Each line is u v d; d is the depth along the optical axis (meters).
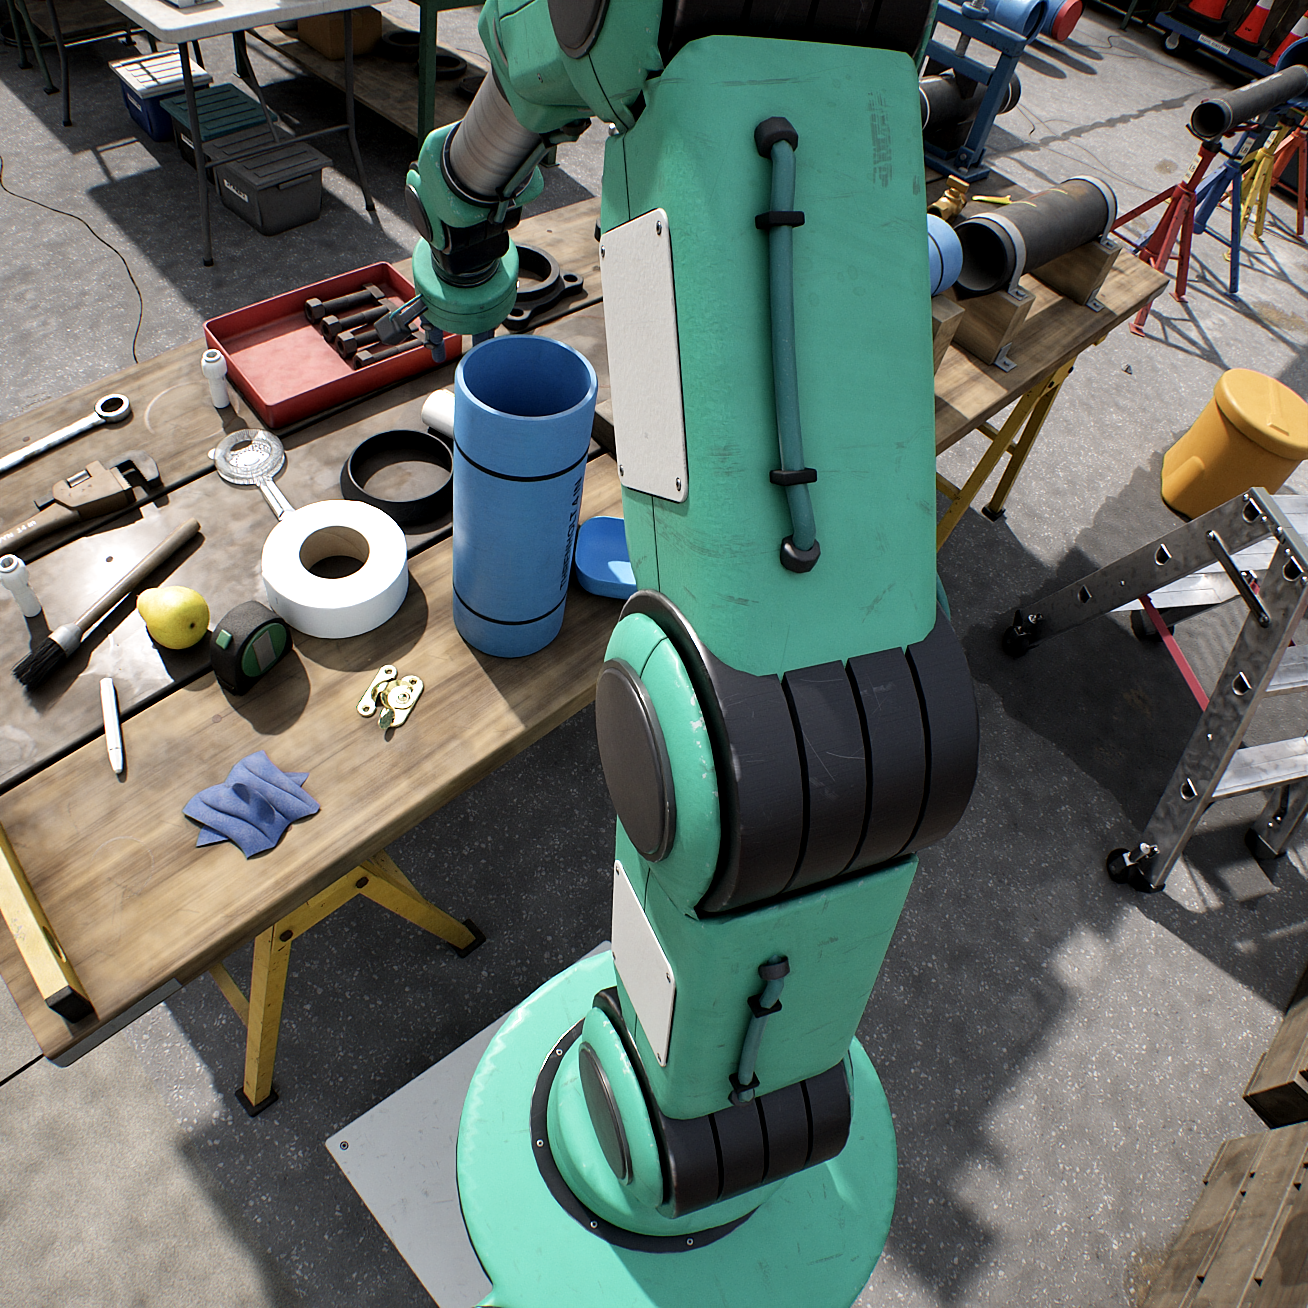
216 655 0.889
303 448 1.145
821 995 0.393
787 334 0.264
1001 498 2.413
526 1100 0.655
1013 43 1.727
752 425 0.276
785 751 0.294
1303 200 4.293
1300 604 1.418
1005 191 1.987
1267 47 6.376
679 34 0.245
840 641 0.306
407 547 1.073
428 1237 1.037
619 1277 0.587
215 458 1.091
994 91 1.818
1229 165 3.431
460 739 0.935
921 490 0.303
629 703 0.322
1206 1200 1.424
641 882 0.395
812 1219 0.628
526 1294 0.571
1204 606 2.071
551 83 0.366
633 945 0.423
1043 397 2.053
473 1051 1.190
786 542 0.288
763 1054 0.407
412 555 1.078
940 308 1.288
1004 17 5.256
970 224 1.388
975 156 1.946
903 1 0.254
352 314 1.316
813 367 0.278
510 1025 0.688
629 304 0.305
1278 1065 1.562
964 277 1.471
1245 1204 1.310
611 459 1.214
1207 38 6.097
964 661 0.319
